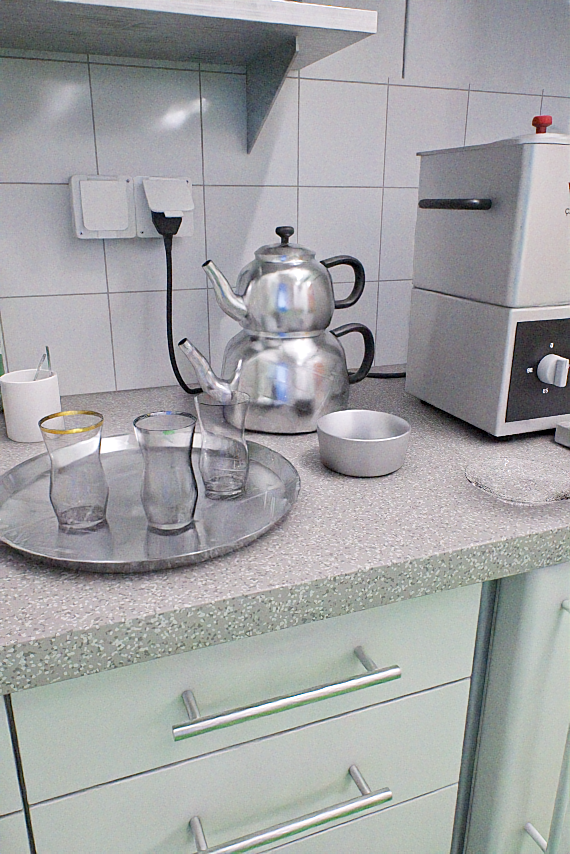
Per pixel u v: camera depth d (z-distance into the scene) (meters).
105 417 0.879
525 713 0.683
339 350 0.827
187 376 1.035
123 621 0.454
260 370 0.791
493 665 0.699
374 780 0.660
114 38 0.769
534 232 0.698
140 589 0.489
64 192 0.891
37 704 0.495
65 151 0.877
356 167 1.029
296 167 0.995
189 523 0.581
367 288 1.101
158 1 0.657
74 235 0.913
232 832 0.610
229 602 0.481
